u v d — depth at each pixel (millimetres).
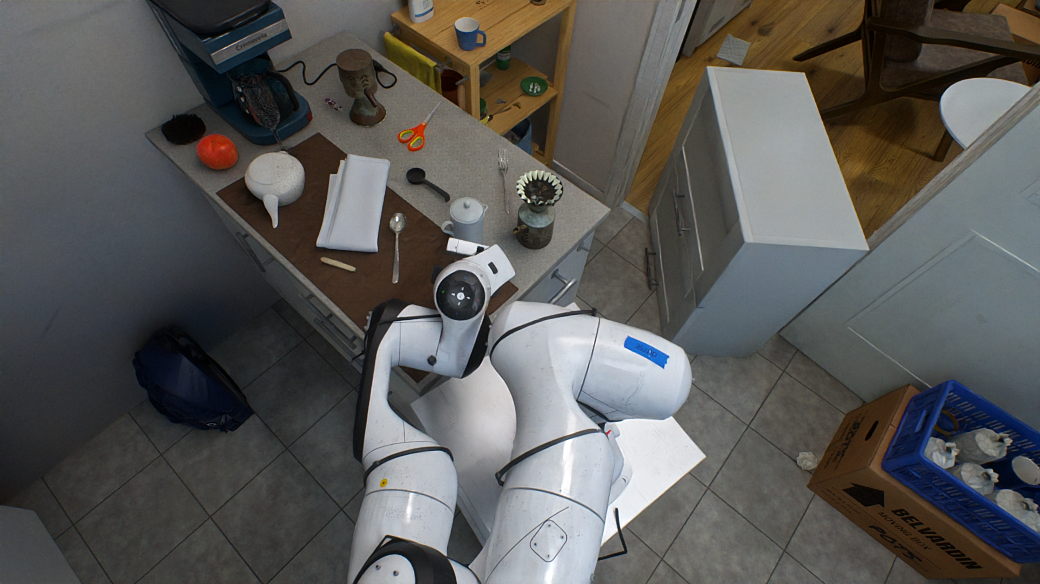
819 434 1915
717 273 1563
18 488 1661
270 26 1097
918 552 1622
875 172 2634
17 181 1150
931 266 1486
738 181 1503
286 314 2050
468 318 708
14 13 981
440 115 1381
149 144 1321
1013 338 1439
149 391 1585
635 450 916
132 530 1636
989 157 1233
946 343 1595
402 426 633
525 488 491
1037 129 1139
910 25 2236
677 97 2852
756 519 1751
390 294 1093
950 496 1407
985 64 2261
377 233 1138
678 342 1965
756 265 1487
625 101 1956
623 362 582
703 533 1720
